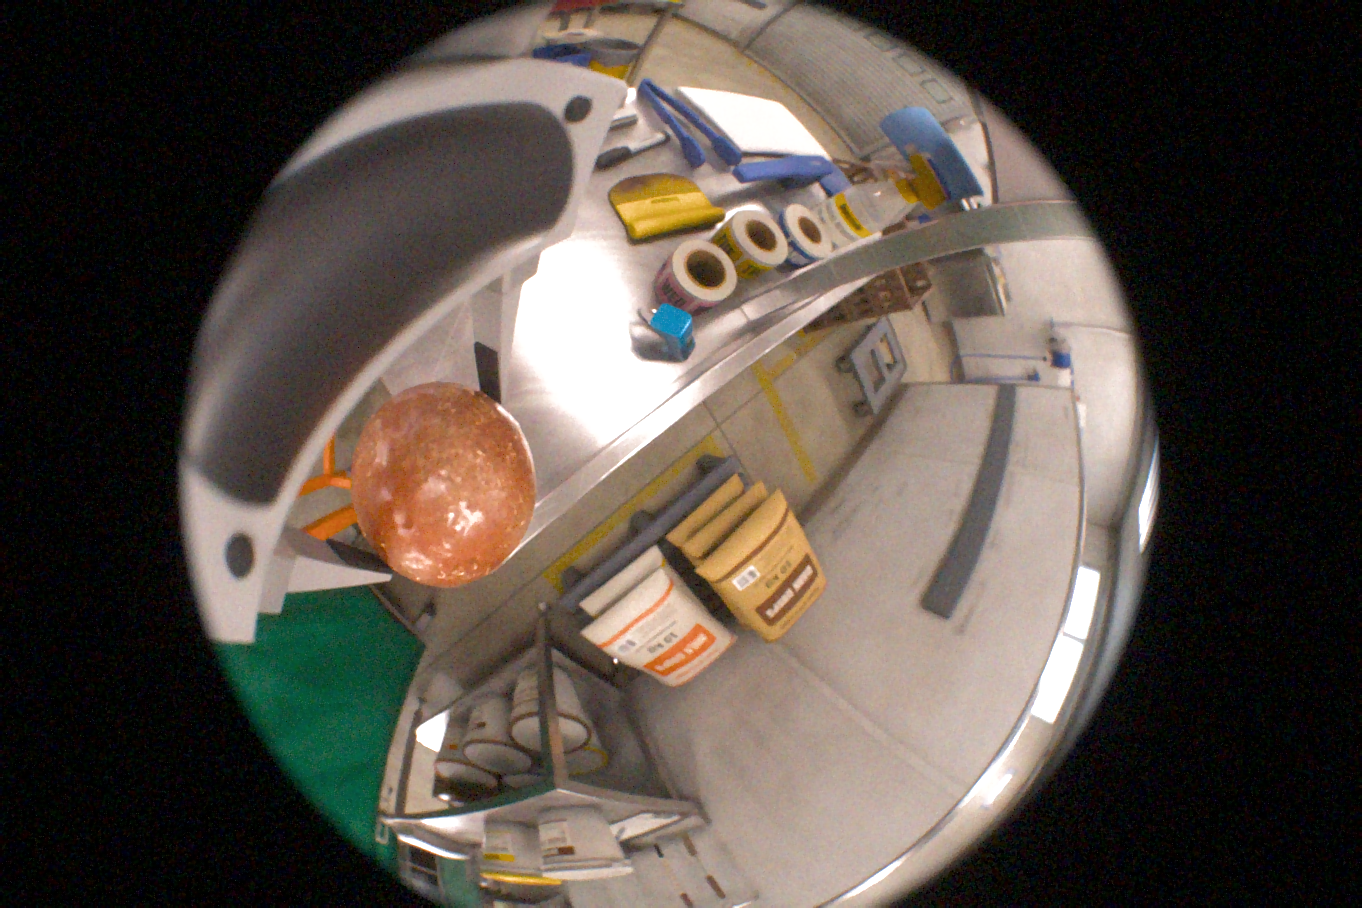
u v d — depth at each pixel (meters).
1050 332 0.860
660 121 0.229
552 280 0.243
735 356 0.246
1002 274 1.115
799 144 0.297
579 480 0.216
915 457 1.228
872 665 0.683
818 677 0.774
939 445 1.152
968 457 0.958
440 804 0.919
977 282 1.227
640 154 0.237
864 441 1.605
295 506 0.606
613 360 0.278
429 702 0.942
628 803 0.411
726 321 0.314
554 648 0.907
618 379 0.283
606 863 0.207
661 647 0.847
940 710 0.402
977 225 0.064
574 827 0.291
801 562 0.845
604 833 0.301
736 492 1.025
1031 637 0.299
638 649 0.823
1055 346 0.858
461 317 0.217
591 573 0.988
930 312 1.879
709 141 0.260
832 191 0.336
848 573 1.040
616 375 0.282
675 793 0.593
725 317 0.312
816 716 0.658
